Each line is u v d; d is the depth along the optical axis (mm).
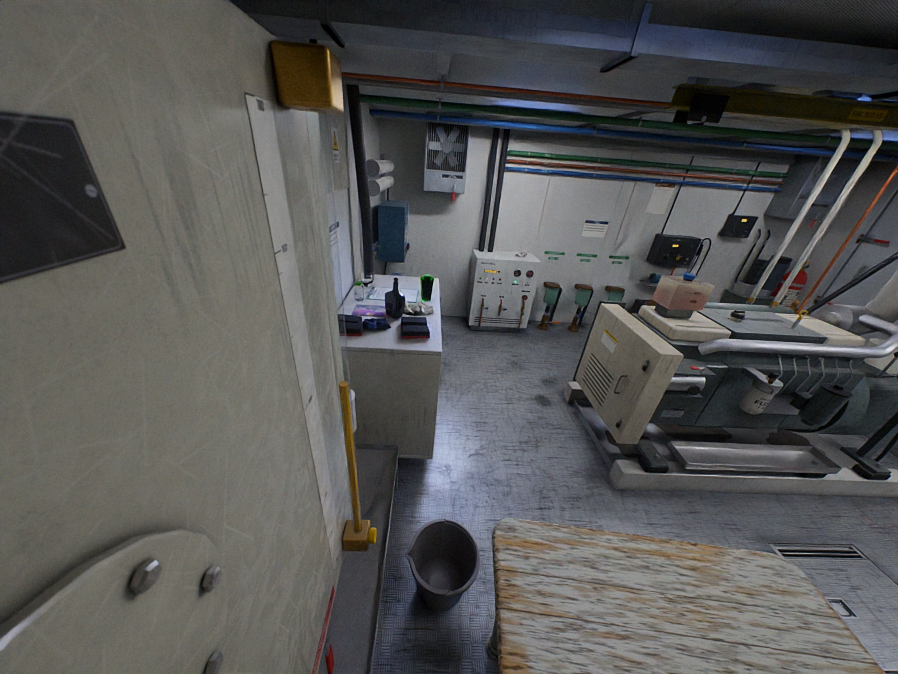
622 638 709
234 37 198
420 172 3187
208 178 182
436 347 1549
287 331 297
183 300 168
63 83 109
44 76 103
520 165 3172
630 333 1761
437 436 2216
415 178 3213
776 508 1906
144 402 147
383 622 1308
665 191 3314
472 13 787
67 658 110
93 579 118
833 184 3085
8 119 95
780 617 765
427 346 1551
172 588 157
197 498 187
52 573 113
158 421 156
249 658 258
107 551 129
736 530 1766
